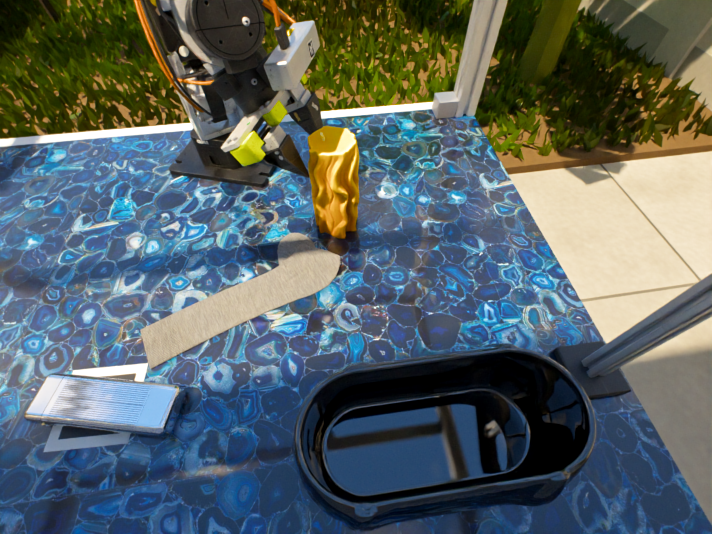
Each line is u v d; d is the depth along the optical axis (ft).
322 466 1.141
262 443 1.215
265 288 1.569
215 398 1.304
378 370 1.028
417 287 1.572
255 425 1.248
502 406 1.252
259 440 1.220
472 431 1.206
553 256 1.662
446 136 2.212
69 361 1.393
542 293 1.546
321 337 1.439
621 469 1.157
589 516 1.086
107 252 1.708
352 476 1.133
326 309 1.513
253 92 1.198
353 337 1.437
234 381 1.339
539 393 1.165
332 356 1.392
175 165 2.032
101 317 1.504
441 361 1.039
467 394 1.277
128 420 1.185
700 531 1.062
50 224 1.819
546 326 1.455
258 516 1.096
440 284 1.579
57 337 1.453
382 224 1.791
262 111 1.219
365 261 1.658
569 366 1.318
